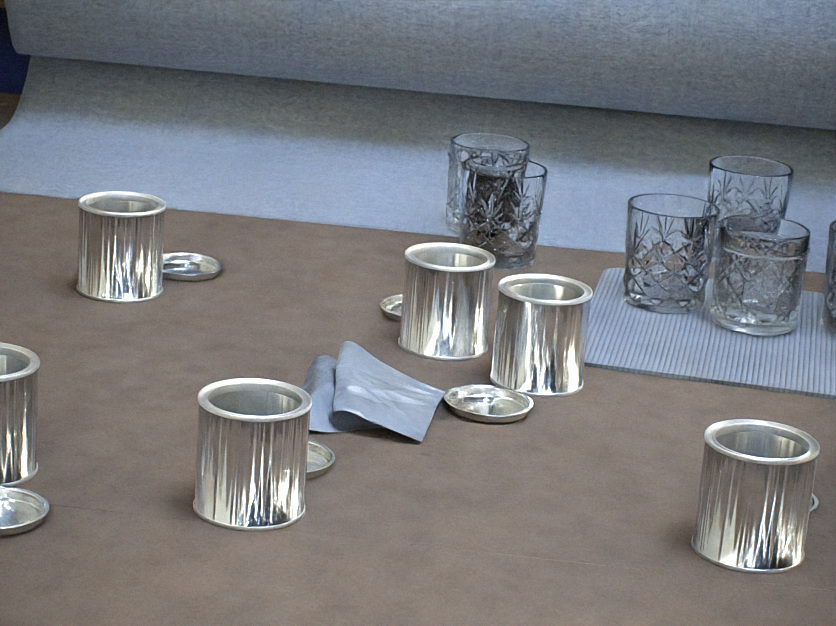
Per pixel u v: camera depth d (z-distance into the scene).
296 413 1.382
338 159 2.378
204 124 2.438
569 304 1.661
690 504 1.493
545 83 2.348
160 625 1.254
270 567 1.342
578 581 1.356
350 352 1.640
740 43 2.289
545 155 2.411
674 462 1.568
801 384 1.747
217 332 1.775
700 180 2.385
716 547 1.394
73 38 2.386
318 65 2.370
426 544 1.394
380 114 2.447
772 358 1.806
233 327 1.791
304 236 2.072
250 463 1.379
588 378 1.733
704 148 2.417
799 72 2.296
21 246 1.970
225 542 1.373
